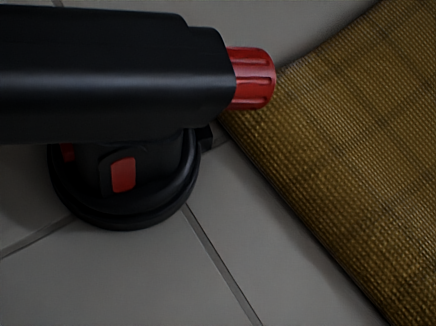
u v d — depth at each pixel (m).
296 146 0.299
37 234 0.288
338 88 0.314
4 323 0.276
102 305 0.282
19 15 0.221
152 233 0.292
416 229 0.295
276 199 0.301
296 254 0.294
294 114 0.303
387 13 0.327
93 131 0.238
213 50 0.254
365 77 0.317
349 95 0.314
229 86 0.253
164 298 0.285
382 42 0.322
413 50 0.322
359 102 0.313
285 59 0.320
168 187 0.282
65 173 0.281
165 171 0.278
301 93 0.308
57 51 0.222
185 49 0.245
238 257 0.292
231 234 0.295
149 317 0.282
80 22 0.230
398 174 0.305
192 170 0.290
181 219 0.295
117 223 0.283
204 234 0.294
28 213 0.290
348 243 0.291
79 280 0.284
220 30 0.322
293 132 0.300
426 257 0.291
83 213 0.284
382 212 0.294
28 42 0.218
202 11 0.324
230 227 0.295
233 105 0.265
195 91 0.243
